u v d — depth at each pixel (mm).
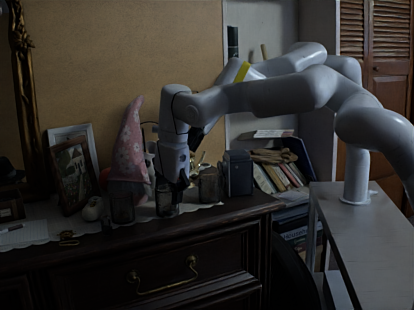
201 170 1527
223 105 1006
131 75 1426
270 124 2070
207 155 1639
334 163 1979
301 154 2032
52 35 1269
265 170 1963
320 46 1348
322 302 1732
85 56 1336
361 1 2246
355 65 1393
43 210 1189
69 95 1340
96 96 1384
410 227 1376
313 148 2079
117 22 1360
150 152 1427
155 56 1451
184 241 1105
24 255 929
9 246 969
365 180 1578
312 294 1347
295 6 1990
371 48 2348
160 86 1485
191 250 1158
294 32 2020
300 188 2077
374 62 2384
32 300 945
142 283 1106
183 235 1099
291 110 862
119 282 1072
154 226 1083
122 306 1086
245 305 1281
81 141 1227
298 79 835
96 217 1100
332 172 1986
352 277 1108
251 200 1237
